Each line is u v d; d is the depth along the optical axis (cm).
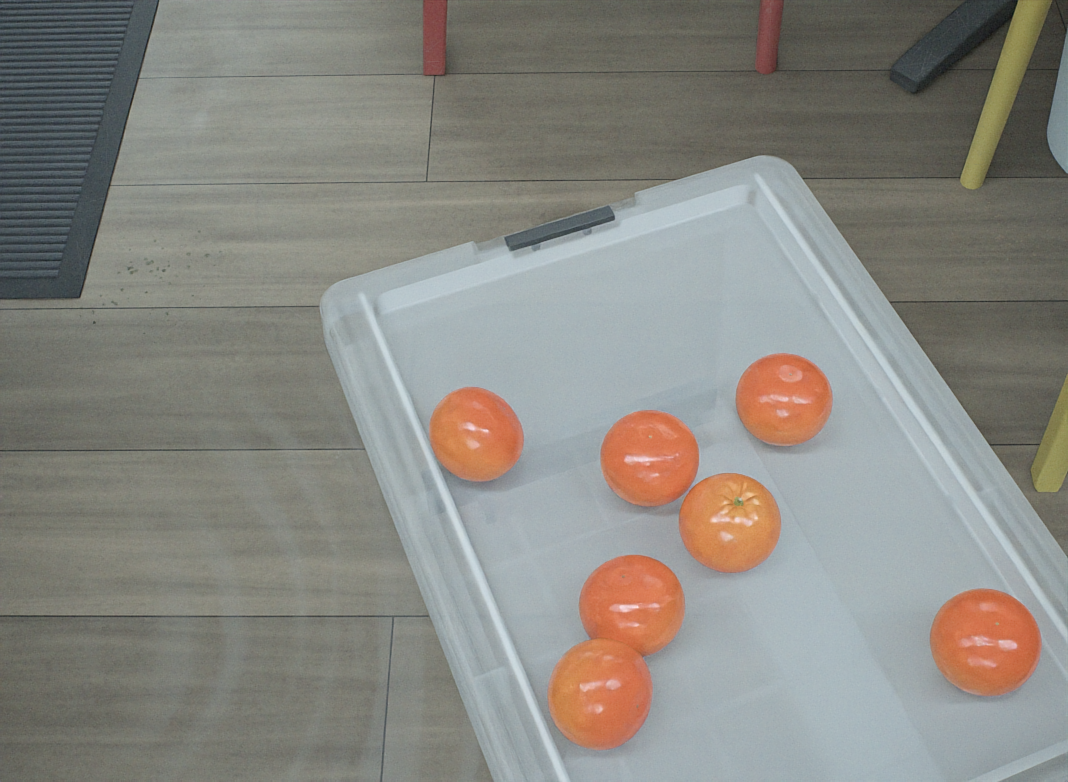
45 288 148.7
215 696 121.1
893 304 145.6
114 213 155.4
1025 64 140.2
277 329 145.2
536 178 157.4
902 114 162.5
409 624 124.9
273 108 165.0
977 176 153.5
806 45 169.9
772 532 91.6
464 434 94.4
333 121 163.5
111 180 158.5
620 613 86.9
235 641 124.2
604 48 170.2
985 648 85.0
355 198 156.1
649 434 94.5
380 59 169.8
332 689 121.3
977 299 145.8
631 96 165.1
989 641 85.1
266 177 158.3
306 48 171.3
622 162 158.6
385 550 129.4
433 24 161.3
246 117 164.2
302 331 145.0
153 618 125.7
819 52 169.2
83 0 177.1
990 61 167.7
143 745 118.5
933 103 163.5
